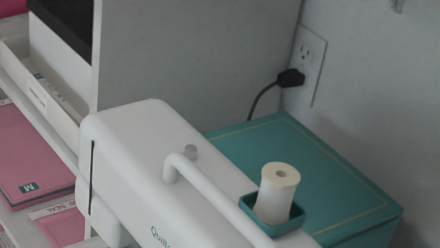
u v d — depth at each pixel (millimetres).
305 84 1028
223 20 928
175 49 922
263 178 570
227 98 1030
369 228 827
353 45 923
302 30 996
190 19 900
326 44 964
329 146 933
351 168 899
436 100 826
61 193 1545
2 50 1221
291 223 582
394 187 940
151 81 939
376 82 909
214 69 979
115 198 692
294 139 941
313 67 1002
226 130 949
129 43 880
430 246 910
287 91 1081
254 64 1010
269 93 1067
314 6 964
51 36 1141
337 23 936
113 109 723
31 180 1548
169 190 629
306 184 870
